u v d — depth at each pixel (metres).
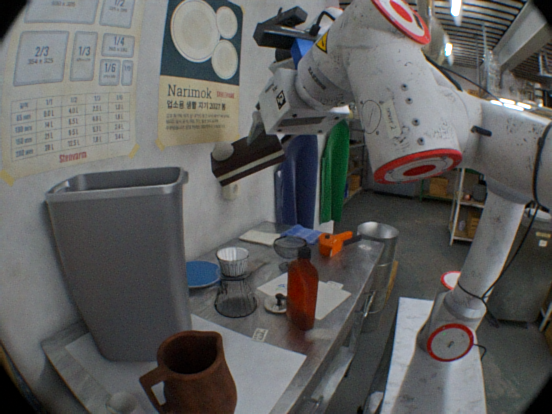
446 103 0.200
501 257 0.443
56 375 0.520
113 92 0.655
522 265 1.468
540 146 0.151
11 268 0.437
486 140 0.209
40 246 0.521
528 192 0.179
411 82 0.197
